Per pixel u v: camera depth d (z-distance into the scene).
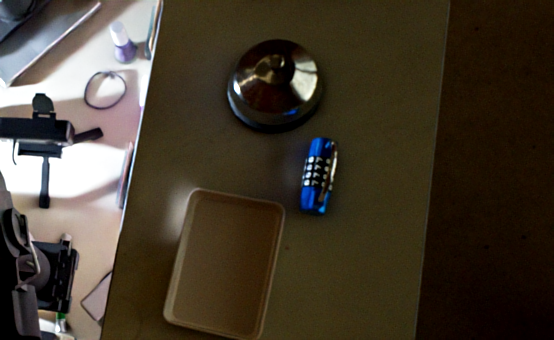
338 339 0.628
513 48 1.663
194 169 0.695
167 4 0.743
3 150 1.083
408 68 0.667
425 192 0.638
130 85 1.057
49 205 1.044
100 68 1.075
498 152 1.619
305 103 0.650
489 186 1.607
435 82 0.658
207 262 0.669
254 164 0.682
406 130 0.655
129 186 0.708
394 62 0.672
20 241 0.697
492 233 1.584
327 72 0.685
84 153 1.050
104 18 1.093
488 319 1.547
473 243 1.588
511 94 1.641
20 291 0.735
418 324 1.578
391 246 0.635
